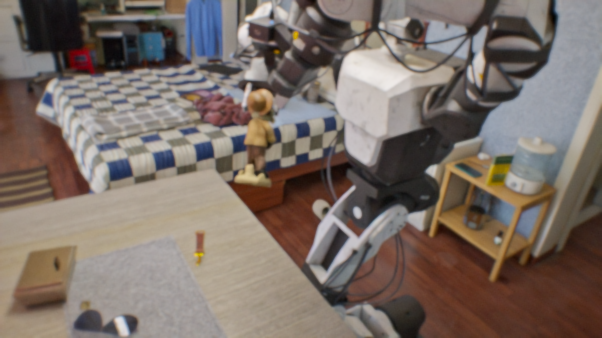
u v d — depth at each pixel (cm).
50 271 98.6
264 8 100.1
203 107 243.3
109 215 131.3
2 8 420.7
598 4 185.5
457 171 227.5
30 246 115.7
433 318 198.0
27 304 96.2
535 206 212.2
